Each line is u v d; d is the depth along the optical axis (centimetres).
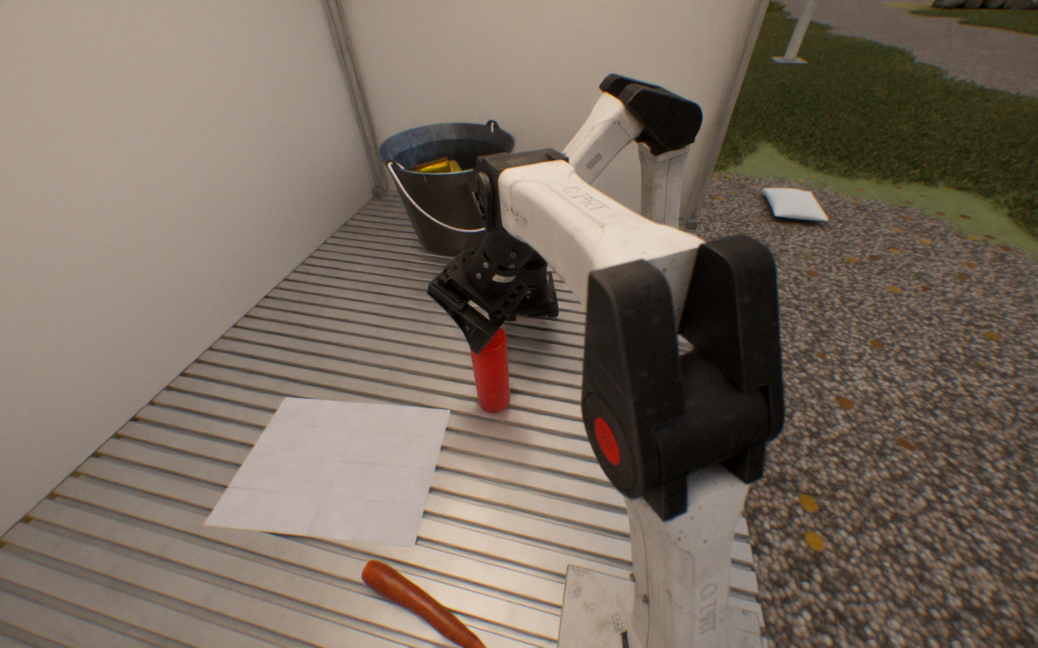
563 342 76.9
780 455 134.1
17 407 51.9
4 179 47.9
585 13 84.7
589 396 21.9
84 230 56.0
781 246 227.2
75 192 54.4
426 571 49.7
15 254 49.7
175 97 64.9
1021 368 159.9
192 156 68.8
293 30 85.4
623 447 19.3
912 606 103.1
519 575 48.2
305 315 85.0
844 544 113.9
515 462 59.3
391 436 62.3
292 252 94.3
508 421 64.2
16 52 47.4
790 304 190.4
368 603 46.4
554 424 63.5
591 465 58.4
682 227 107.5
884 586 106.4
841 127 364.7
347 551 51.5
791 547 113.6
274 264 89.6
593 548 50.3
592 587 46.0
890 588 106.0
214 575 49.7
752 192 277.4
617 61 89.2
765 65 549.7
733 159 314.8
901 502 122.3
